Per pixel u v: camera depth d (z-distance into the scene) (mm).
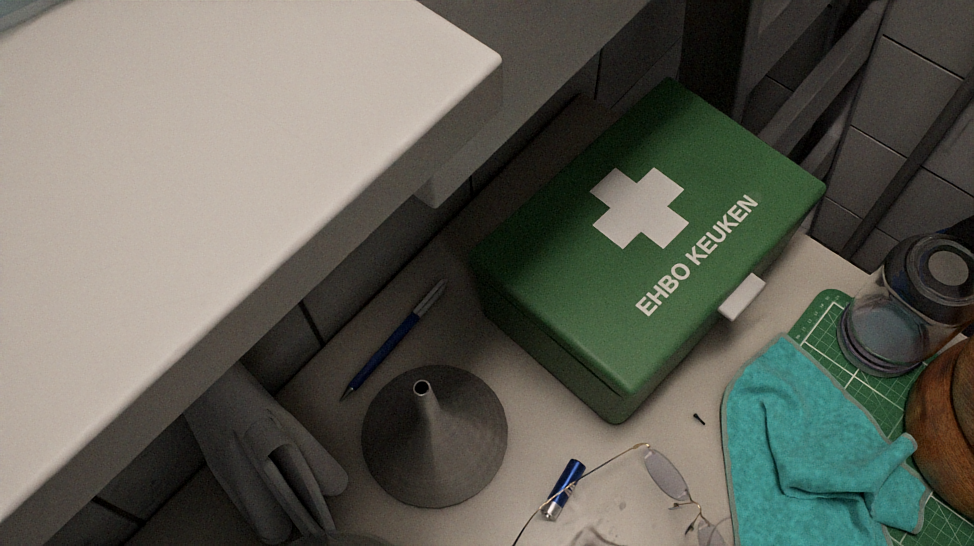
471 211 786
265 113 186
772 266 765
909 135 1395
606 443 689
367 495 667
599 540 654
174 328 163
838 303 747
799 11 810
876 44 1140
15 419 154
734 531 655
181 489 667
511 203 790
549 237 653
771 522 659
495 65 195
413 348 723
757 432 688
